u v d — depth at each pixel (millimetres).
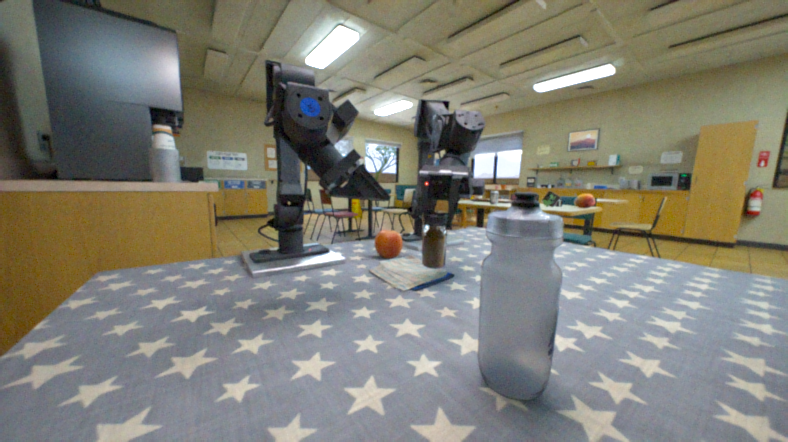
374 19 3454
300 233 699
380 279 580
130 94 1288
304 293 499
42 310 1021
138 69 1294
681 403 259
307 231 5101
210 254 1331
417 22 3500
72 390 261
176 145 6103
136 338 348
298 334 364
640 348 347
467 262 722
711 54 4176
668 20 3196
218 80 5649
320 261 658
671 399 264
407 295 499
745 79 4393
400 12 3303
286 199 649
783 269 3204
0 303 960
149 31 1302
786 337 380
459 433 223
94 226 1079
